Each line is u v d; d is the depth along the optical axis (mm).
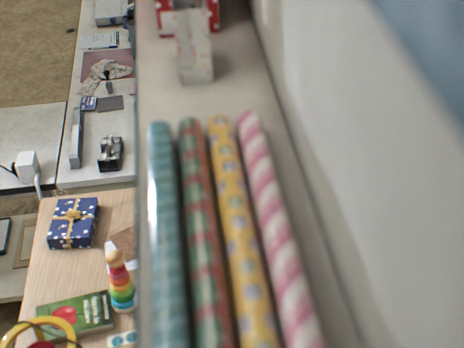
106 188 2486
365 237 662
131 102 2851
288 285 752
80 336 1845
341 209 754
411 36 417
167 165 947
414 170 495
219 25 1384
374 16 552
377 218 610
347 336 744
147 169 1007
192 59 1170
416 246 512
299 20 879
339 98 702
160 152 969
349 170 694
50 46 5177
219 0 1483
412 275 531
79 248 2127
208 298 743
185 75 1186
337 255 807
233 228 833
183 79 1191
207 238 820
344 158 710
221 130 1005
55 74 4823
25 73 4856
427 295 502
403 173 521
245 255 793
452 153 422
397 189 541
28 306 1950
